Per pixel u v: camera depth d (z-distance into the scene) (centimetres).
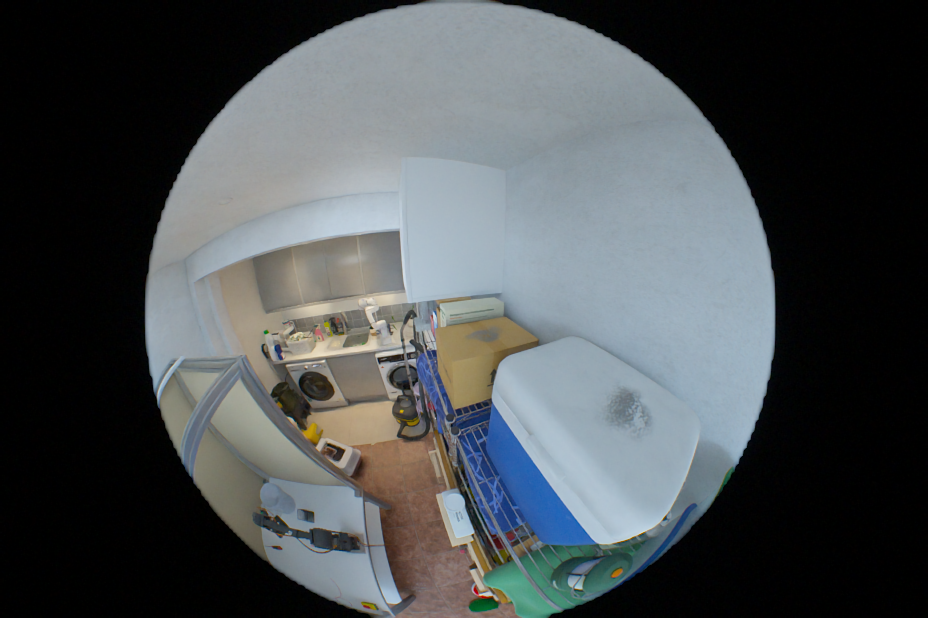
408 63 8.9
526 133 31.1
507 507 29.3
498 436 28.4
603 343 36.2
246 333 104.8
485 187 59.4
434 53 7.3
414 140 36.1
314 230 74.1
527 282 62.6
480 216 63.7
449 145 40.6
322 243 147.3
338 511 48.0
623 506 5.3
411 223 56.2
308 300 161.5
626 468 8.3
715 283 9.5
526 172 48.9
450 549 61.2
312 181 45.3
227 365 21.9
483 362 45.9
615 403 15.9
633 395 16.2
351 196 75.3
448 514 36.6
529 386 21.3
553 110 19.4
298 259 141.5
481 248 69.1
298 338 157.9
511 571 12.0
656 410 12.7
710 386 9.6
